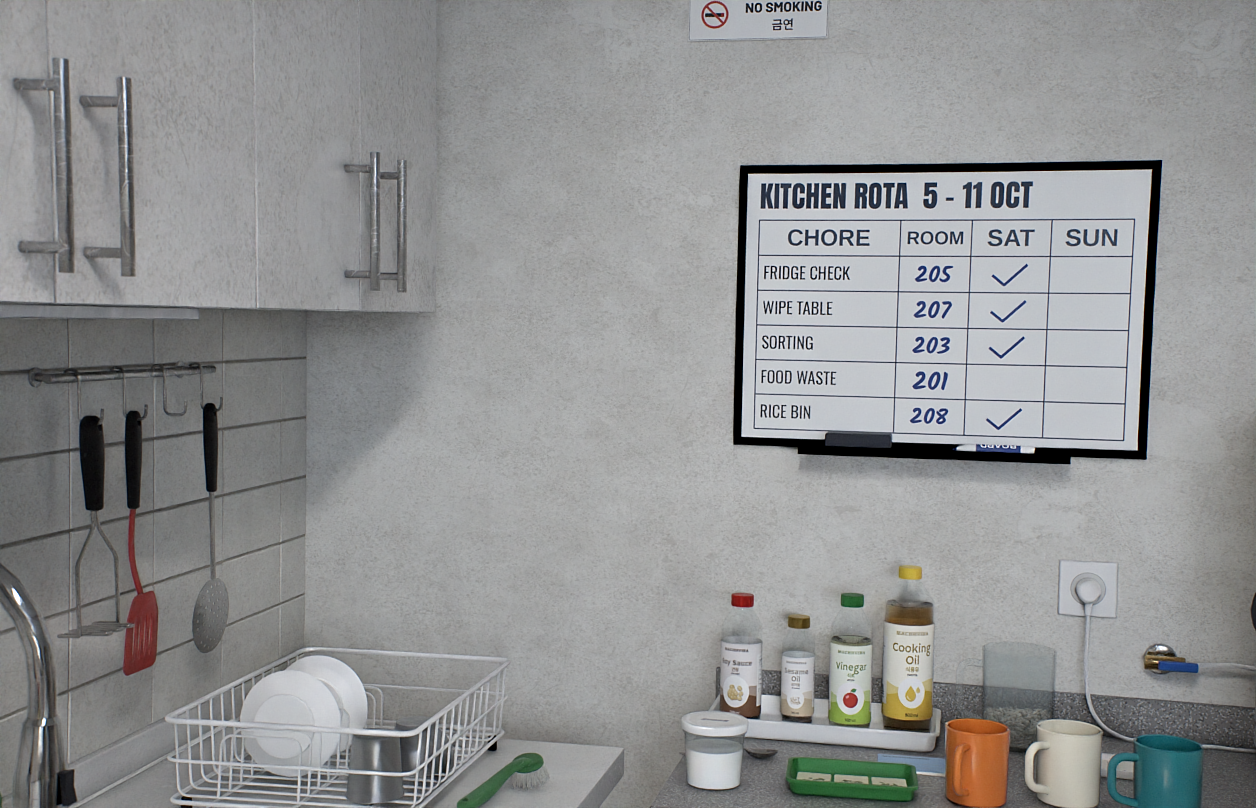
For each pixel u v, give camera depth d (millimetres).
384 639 2675
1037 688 2457
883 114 2445
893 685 2361
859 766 2164
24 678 1923
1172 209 2369
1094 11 2374
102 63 1423
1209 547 2391
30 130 1321
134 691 2166
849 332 2468
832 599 2513
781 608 2531
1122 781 2194
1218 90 2347
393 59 2103
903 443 2459
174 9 1543
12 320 1872
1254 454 2370
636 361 2552
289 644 2643
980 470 2451
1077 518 2427
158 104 1516
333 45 1911
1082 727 2117
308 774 1980
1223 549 2388
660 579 2569
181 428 2260
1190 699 2412
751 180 2484
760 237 2487
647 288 2540
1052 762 2064
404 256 2039
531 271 2578
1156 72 2362
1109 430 2399
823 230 2466
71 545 2005
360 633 2683
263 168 1733
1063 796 2059
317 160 1872
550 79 2550
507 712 2638
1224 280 2362
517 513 2611
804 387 2488
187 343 2269
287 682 2034
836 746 2320
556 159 2557
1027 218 2402
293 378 2618
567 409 2582
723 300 2516
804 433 2493
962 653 2476
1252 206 2347
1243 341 2362
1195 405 2381
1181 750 2059
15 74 1301
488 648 2638
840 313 2469
